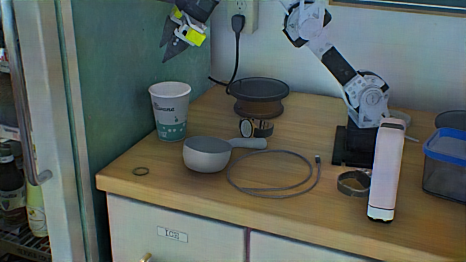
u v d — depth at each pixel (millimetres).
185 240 1121
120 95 1227
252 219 1027
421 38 1408
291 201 1051
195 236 1107
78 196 1165
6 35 939
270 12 1538
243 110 1387
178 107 1235
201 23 1060
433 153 1033
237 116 1400
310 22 1072
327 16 1083
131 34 1226
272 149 1241
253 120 1327
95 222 1222
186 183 1108
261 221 1020
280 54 1573
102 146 1198
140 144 1260
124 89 1237
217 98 1506
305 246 1013
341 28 1478
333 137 1296
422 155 1218
